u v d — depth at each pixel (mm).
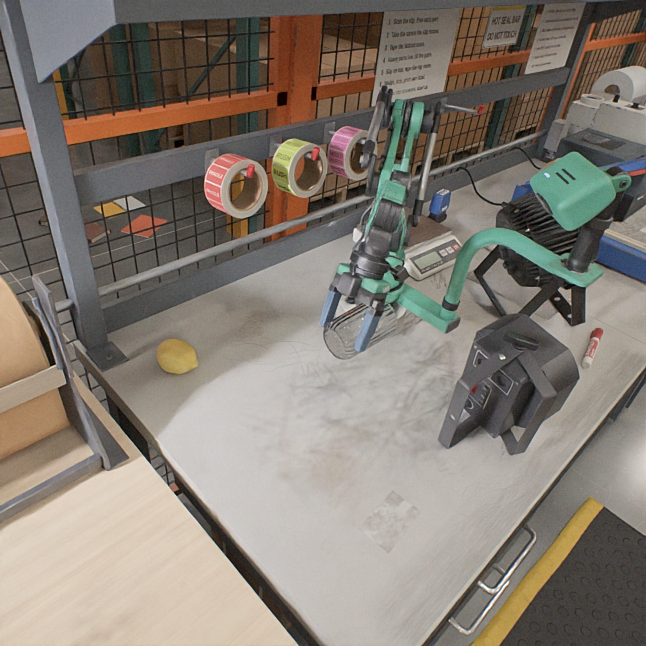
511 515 761
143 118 947
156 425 836
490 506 770
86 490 735
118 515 710
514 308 1184
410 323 1106
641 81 1952
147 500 731
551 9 1513
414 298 1017
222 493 749
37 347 650
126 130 936
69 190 784
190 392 898
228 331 1035
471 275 1281
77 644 585
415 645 613
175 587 642
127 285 956
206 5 504
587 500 1852
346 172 1065
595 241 689
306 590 652
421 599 655
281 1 559
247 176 873
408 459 825
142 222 3169
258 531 708
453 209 1575
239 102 1073
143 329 1018
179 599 631
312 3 588
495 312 1165
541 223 1034
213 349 989
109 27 501
